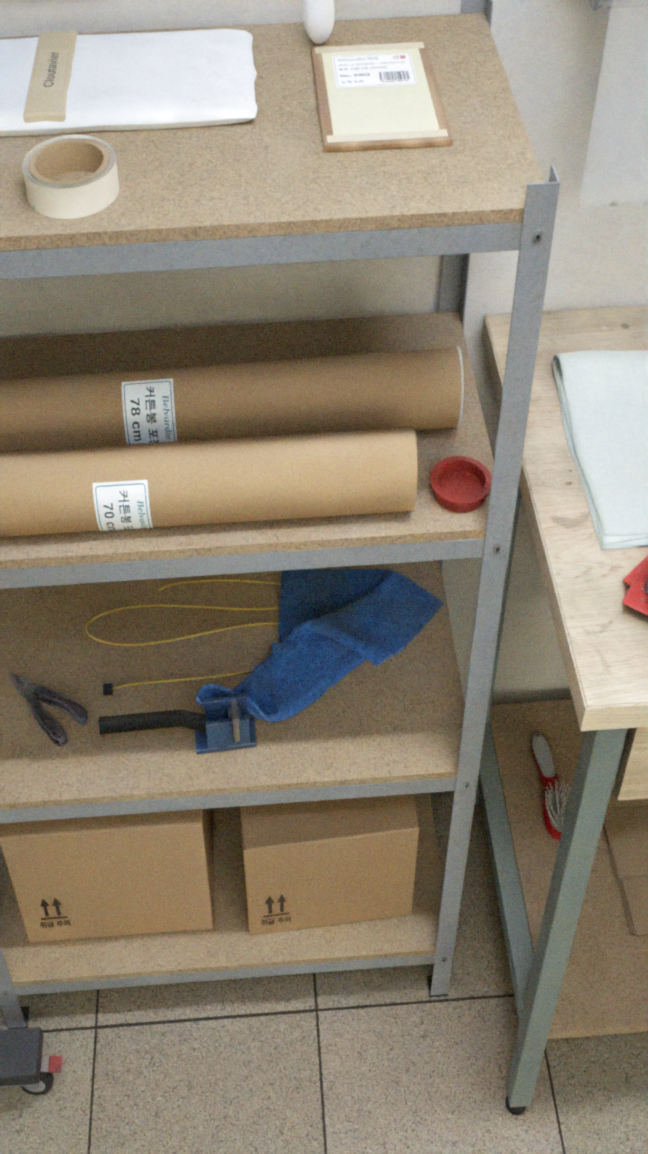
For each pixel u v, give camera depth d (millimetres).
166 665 1755
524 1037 1729
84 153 1134
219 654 1767
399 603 1819
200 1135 1880
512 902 1852
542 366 1548
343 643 1745
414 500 1325
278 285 1585
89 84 1219
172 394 1375
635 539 1337
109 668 1753
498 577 1389
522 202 1096
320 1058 1957
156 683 1734
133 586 1858
